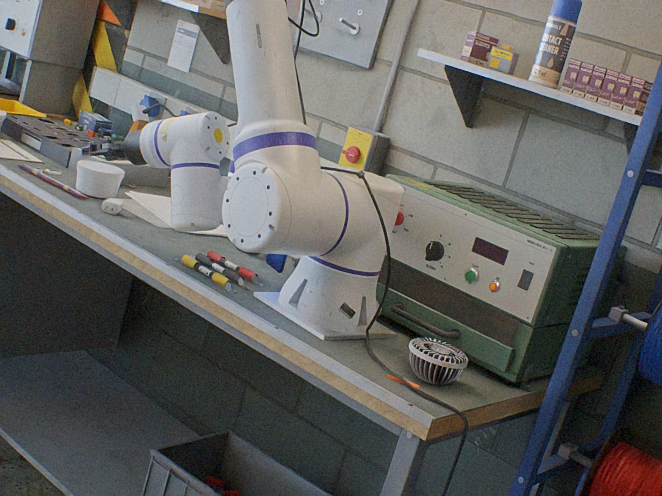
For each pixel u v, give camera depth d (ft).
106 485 8.015
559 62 6.837
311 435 8.752
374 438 8.320
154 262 6.441
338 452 8.558
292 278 6.184
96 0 10.602
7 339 8.836
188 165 6.252
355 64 8.513
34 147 8.572
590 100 6.393
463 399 5.539
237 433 9.321
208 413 9.569
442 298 7.217
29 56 10.199
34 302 8.938
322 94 8.738
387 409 5.264
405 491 5.379
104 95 10.406
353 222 5.801
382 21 8.277
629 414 6.921
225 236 7.581
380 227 5.981
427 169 8.035
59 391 9.467
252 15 5.806
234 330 6.161
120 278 9.683
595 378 6.908
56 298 9.128
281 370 8.985
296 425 8.863
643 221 6.888
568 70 6.821
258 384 9.160
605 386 7.041
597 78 6.681
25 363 9.844
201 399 9.633
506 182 7.580
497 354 6.003
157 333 10.049
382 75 8.332
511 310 6.005
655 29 6.845
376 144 8.127
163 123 6.421
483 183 7.707
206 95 9.658
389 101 8.282
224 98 9.501
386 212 5.969
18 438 8.305
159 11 10.125
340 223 5.722
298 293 6.113
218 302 6.064
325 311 5.977
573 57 7.241
